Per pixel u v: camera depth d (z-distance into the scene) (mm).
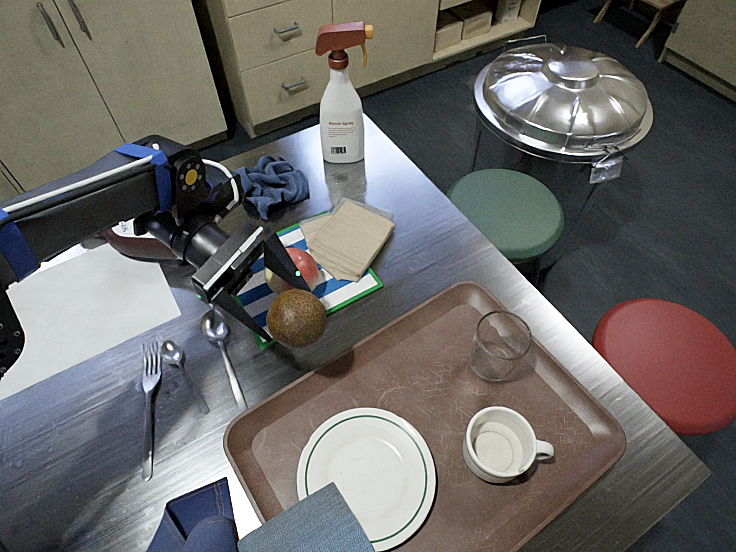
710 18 2411
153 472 616
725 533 1360
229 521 566
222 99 2564
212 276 541
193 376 692
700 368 979
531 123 1328
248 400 672
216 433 645
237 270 554
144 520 583
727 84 2541
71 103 1801
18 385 684
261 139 2371
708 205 2105
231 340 726
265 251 592
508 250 1170
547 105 1331
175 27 1808
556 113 1318
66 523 580
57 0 1549
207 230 567
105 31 1691
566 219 1600
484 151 1541
